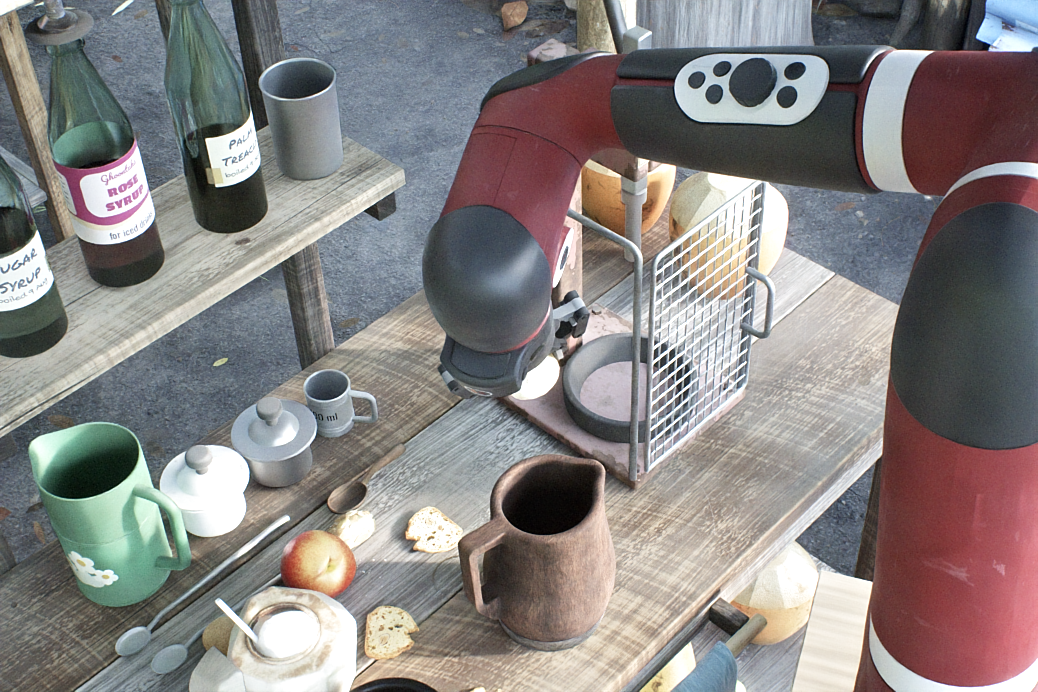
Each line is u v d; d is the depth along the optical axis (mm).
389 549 1578
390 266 3237
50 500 1423
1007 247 720
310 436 1614
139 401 2957
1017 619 849
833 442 1669
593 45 2013
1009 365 736
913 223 3284
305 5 4064
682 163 1004
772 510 1599
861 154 904
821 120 909
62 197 3003
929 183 893
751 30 3560
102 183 1284
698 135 970
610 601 1518
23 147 3614
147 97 3757
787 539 1668
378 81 3775
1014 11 3362
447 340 1136
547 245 1044
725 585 1555
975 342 739
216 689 1351
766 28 3575
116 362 1319
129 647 1494
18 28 2748
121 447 1505
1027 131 782
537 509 1482
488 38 3908
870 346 1781
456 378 1133
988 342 735
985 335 734
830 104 905
